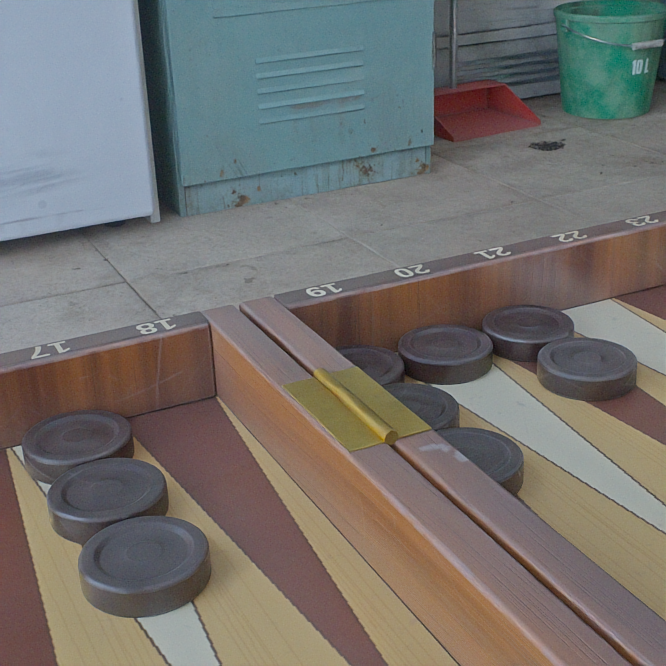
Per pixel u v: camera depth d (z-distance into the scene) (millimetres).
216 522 318
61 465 335
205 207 2128
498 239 1949
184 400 383
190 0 1956
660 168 2307
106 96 1888
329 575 294
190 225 2071
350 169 2240
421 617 274
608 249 446
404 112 2227
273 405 338
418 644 268
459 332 411
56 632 277
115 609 280
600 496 324
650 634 227
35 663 266
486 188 2220
